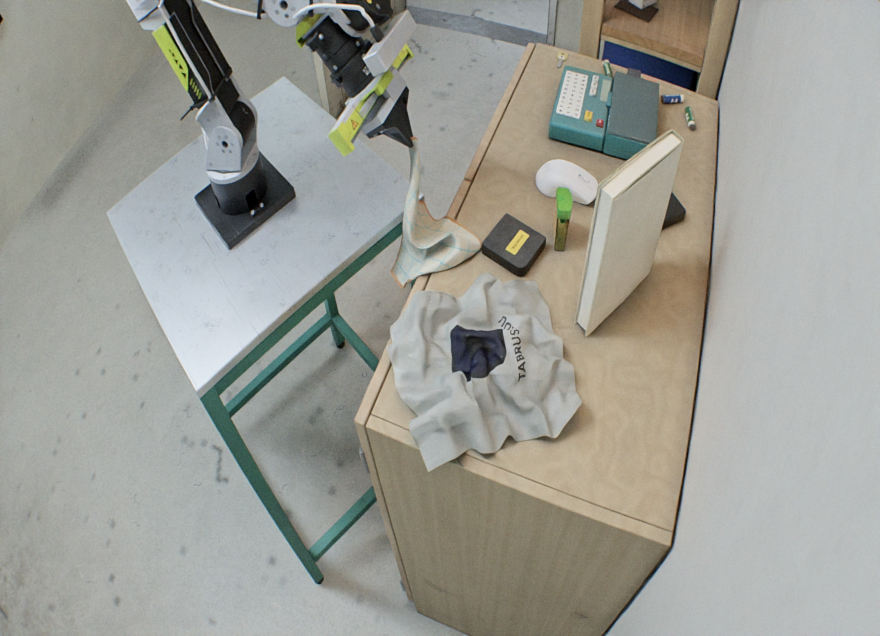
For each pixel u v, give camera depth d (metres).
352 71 0.713
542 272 0.856
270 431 1.635
